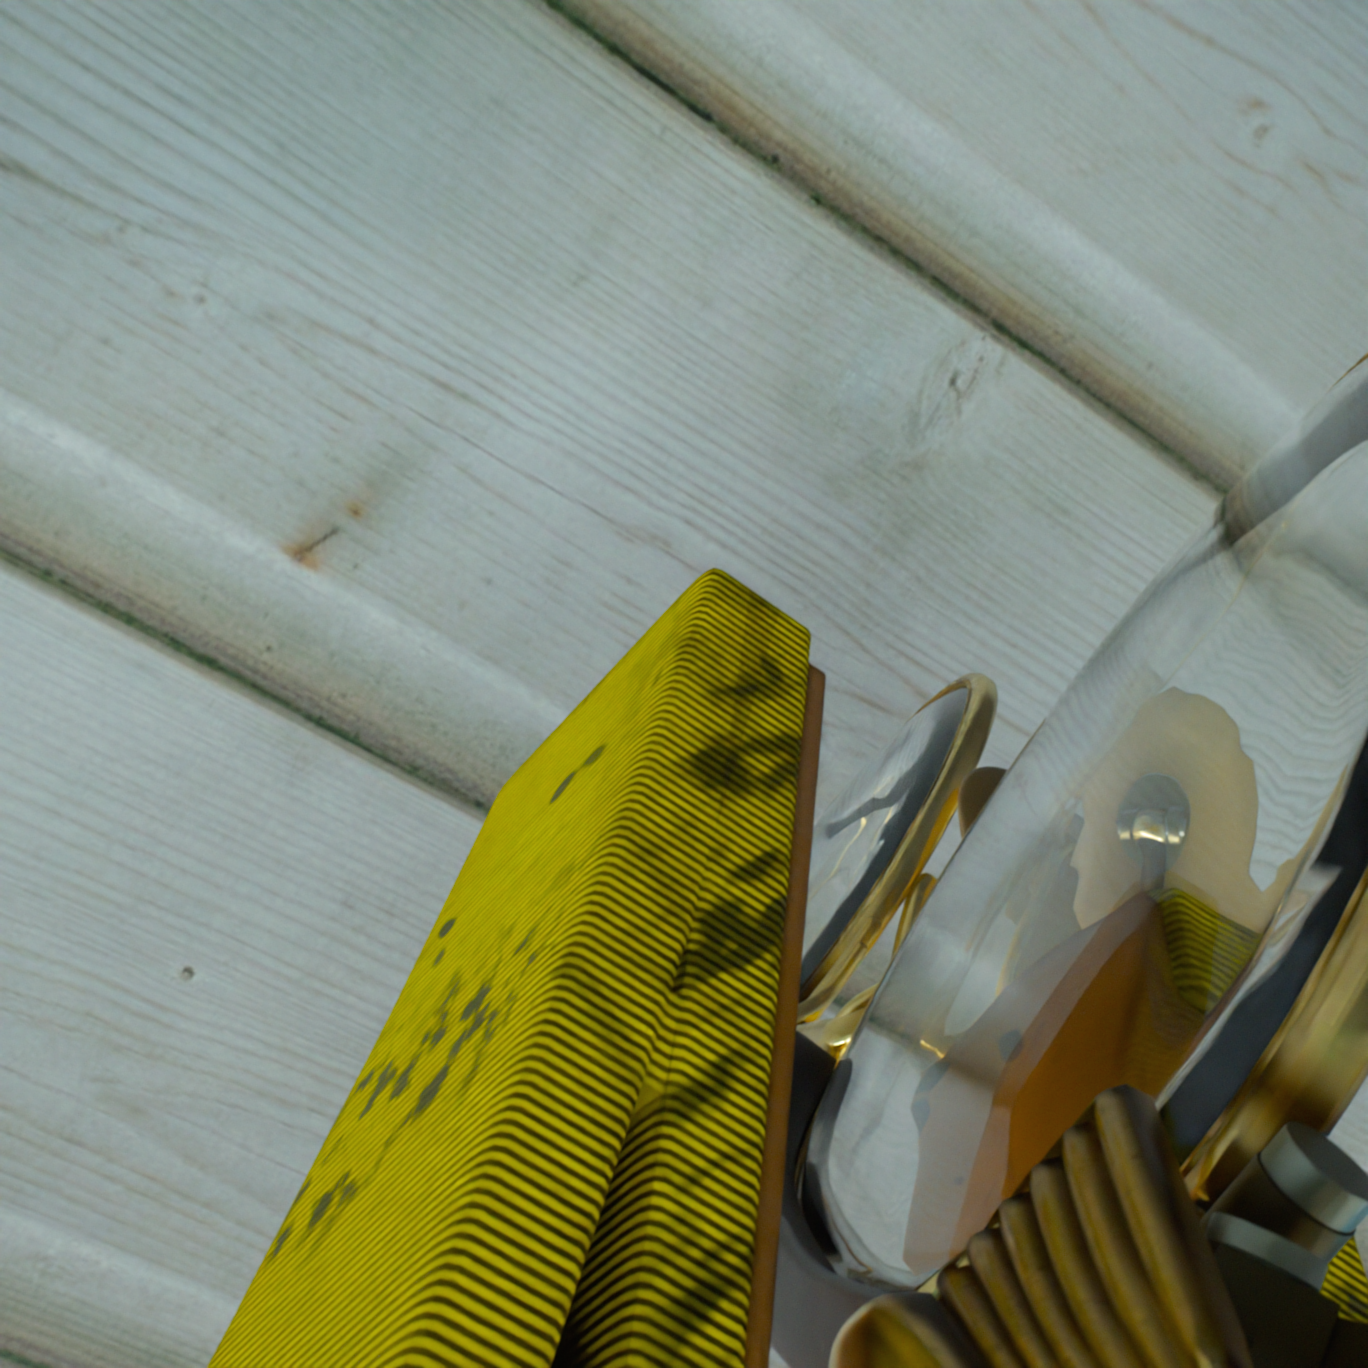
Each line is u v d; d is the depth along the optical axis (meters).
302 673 0.290
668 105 0.285
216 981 0.297
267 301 0.276
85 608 0.279
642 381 0.293
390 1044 0.058
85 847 0.287
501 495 0.291
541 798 0.063
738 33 0.285
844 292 0.298
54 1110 0.295
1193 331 0.316
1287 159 0.313
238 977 0.298
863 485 0.307
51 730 0.282
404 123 0.276
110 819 0.287
